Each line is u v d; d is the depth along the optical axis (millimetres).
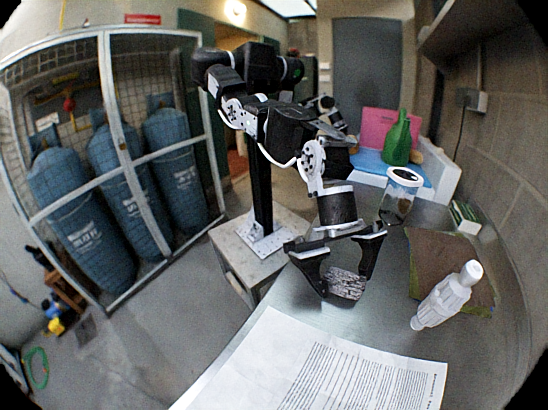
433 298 132
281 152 287
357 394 110
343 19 1176
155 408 356
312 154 226
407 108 1327
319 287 211
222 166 1989
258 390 129
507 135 174
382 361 138
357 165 593
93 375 363
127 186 877
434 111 656
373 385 114
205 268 1201
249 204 1920
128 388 399
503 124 184
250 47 389
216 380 138
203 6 1100
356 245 324
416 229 331
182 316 864
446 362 97
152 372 530
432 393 70
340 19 1190
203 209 1416
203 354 678
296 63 500
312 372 145
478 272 88
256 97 335
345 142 223
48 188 450
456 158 483
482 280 169
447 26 208
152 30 604
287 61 491
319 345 175
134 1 597
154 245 1128
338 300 231
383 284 240
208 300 978
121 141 723
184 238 1479
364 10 1012
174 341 718
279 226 840
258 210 737
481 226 261
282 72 501
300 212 1753
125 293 875
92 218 661
